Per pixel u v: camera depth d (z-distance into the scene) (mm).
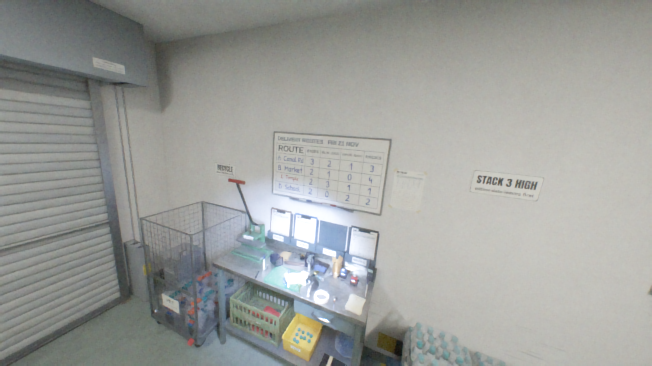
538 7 1124
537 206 1264
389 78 1458
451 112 1352
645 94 1034
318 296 1449
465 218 1422
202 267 2635
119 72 1787
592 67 1086
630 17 1012
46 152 1679
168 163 2550
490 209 1358
